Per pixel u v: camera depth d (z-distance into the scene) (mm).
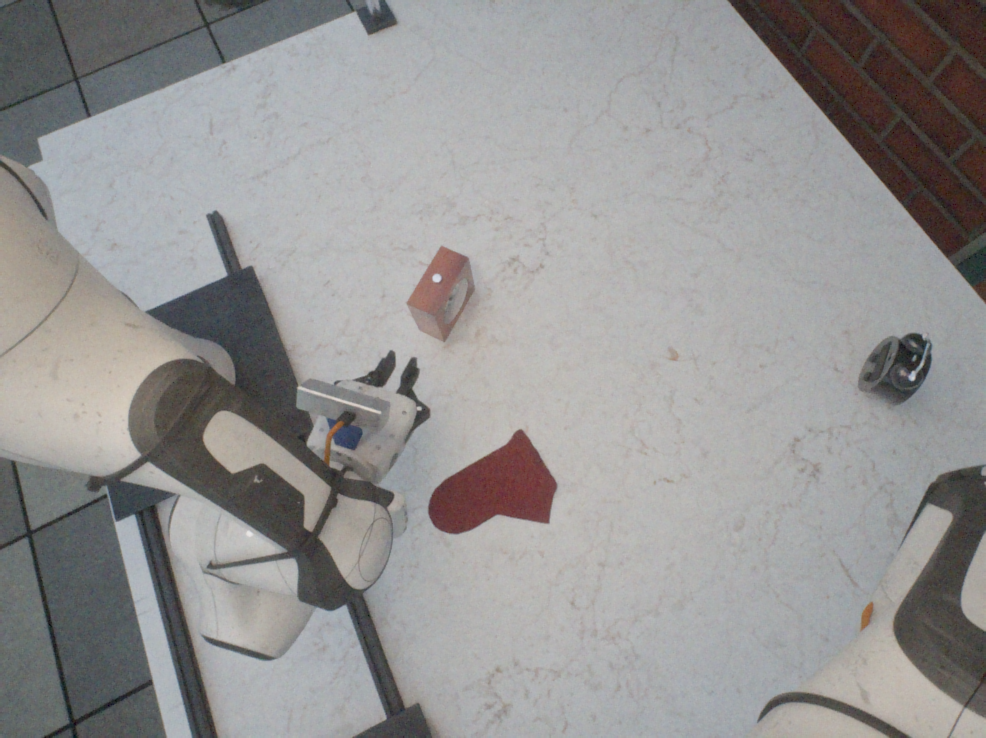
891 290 846
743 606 722
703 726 684
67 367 268
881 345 775
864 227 881
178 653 723
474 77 1013
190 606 756
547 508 769
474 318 866
